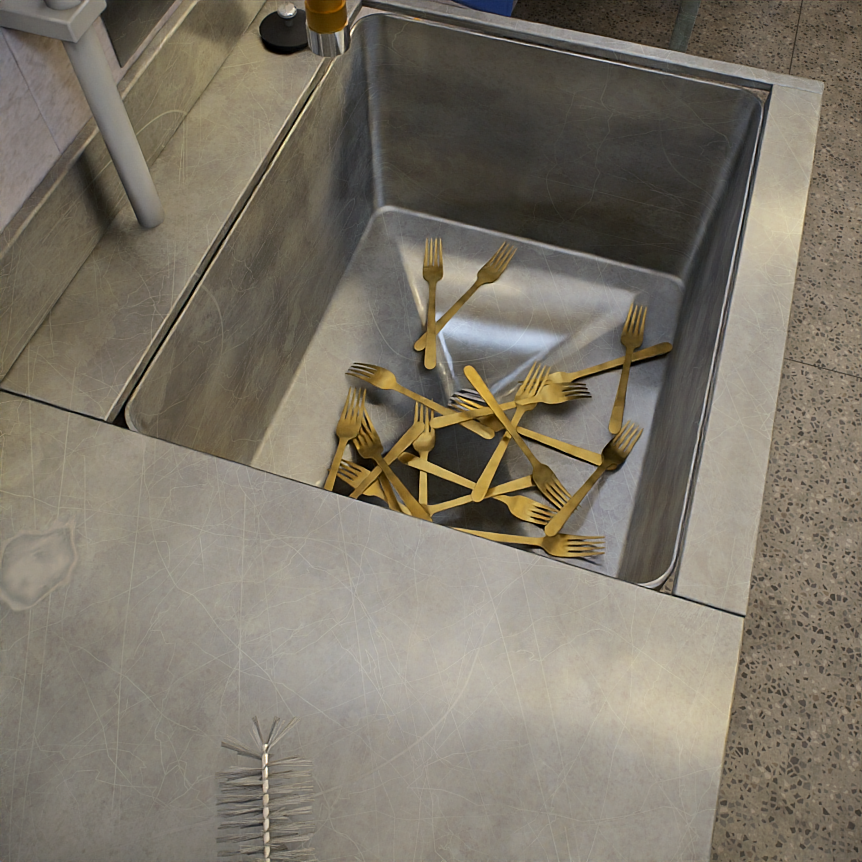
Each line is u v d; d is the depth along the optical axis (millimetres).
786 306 699
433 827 503
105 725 531
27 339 674
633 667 550
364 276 1099
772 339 682
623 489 947
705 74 854
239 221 761
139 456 627
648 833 502
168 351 700
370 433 975
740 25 2237
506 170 1040
